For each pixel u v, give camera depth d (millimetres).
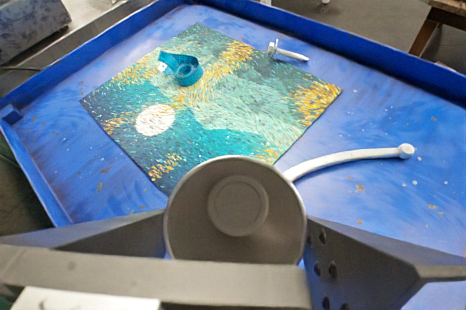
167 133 326
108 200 285
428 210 237
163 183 286
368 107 315
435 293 198
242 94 349
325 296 90
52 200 280
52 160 329
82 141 341
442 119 292
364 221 239
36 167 324
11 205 520
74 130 355
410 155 259
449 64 1429
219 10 493
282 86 349
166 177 290
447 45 1524
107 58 447
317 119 314
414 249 59
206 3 515
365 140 289
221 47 416
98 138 341
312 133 303
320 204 254
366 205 248
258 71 372
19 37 464
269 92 345
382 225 235
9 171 481
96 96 386
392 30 1663
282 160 288
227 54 404
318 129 306
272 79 359
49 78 407
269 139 302
